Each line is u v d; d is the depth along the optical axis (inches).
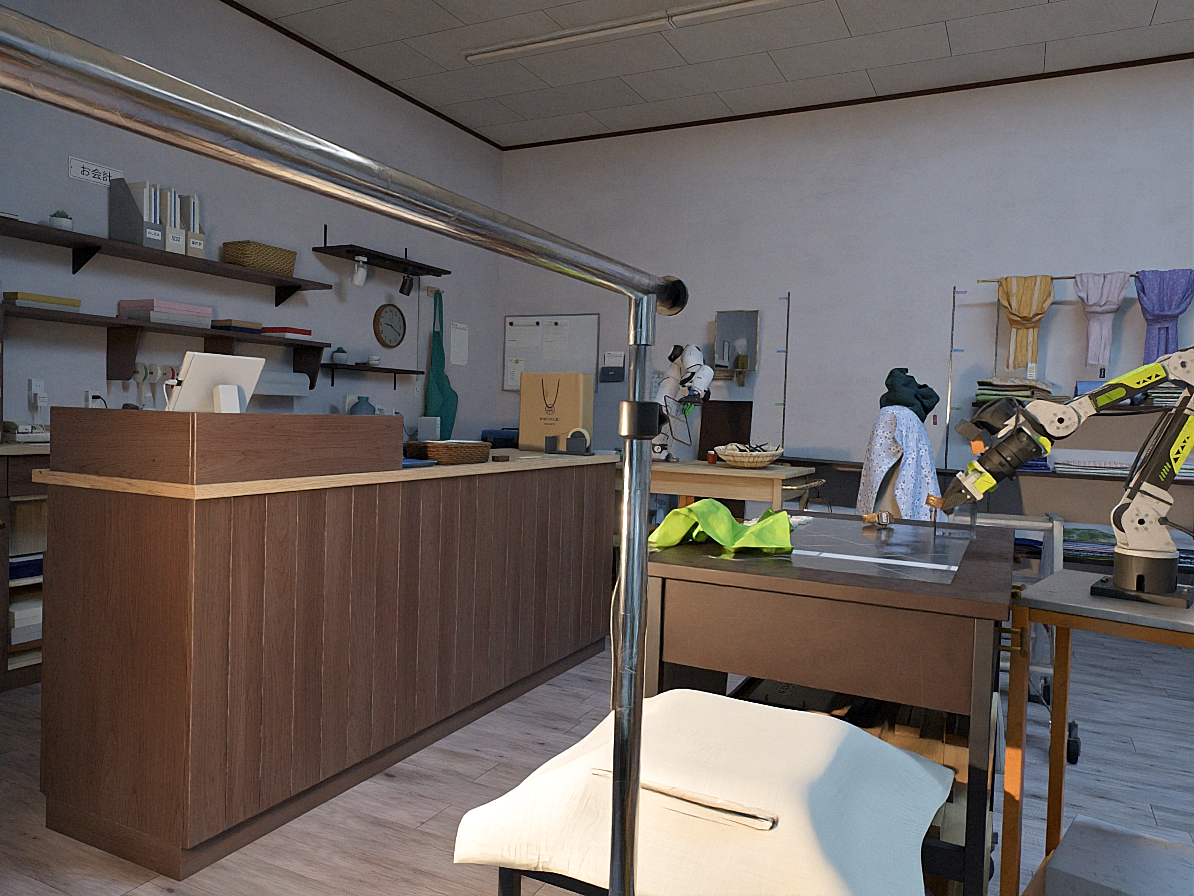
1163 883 56.99
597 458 142.09
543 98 215.97
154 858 76.82
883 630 48.45
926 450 141.19
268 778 82.52
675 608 54.20
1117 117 185.80
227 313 171.63
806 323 216.92
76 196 143.79
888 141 207.17
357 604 92.50
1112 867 58.76
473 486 111.15
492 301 256.23
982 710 45.90
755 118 221.96
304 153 14.84
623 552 29.37
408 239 220.36
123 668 78.37
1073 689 138.80
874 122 208.56
